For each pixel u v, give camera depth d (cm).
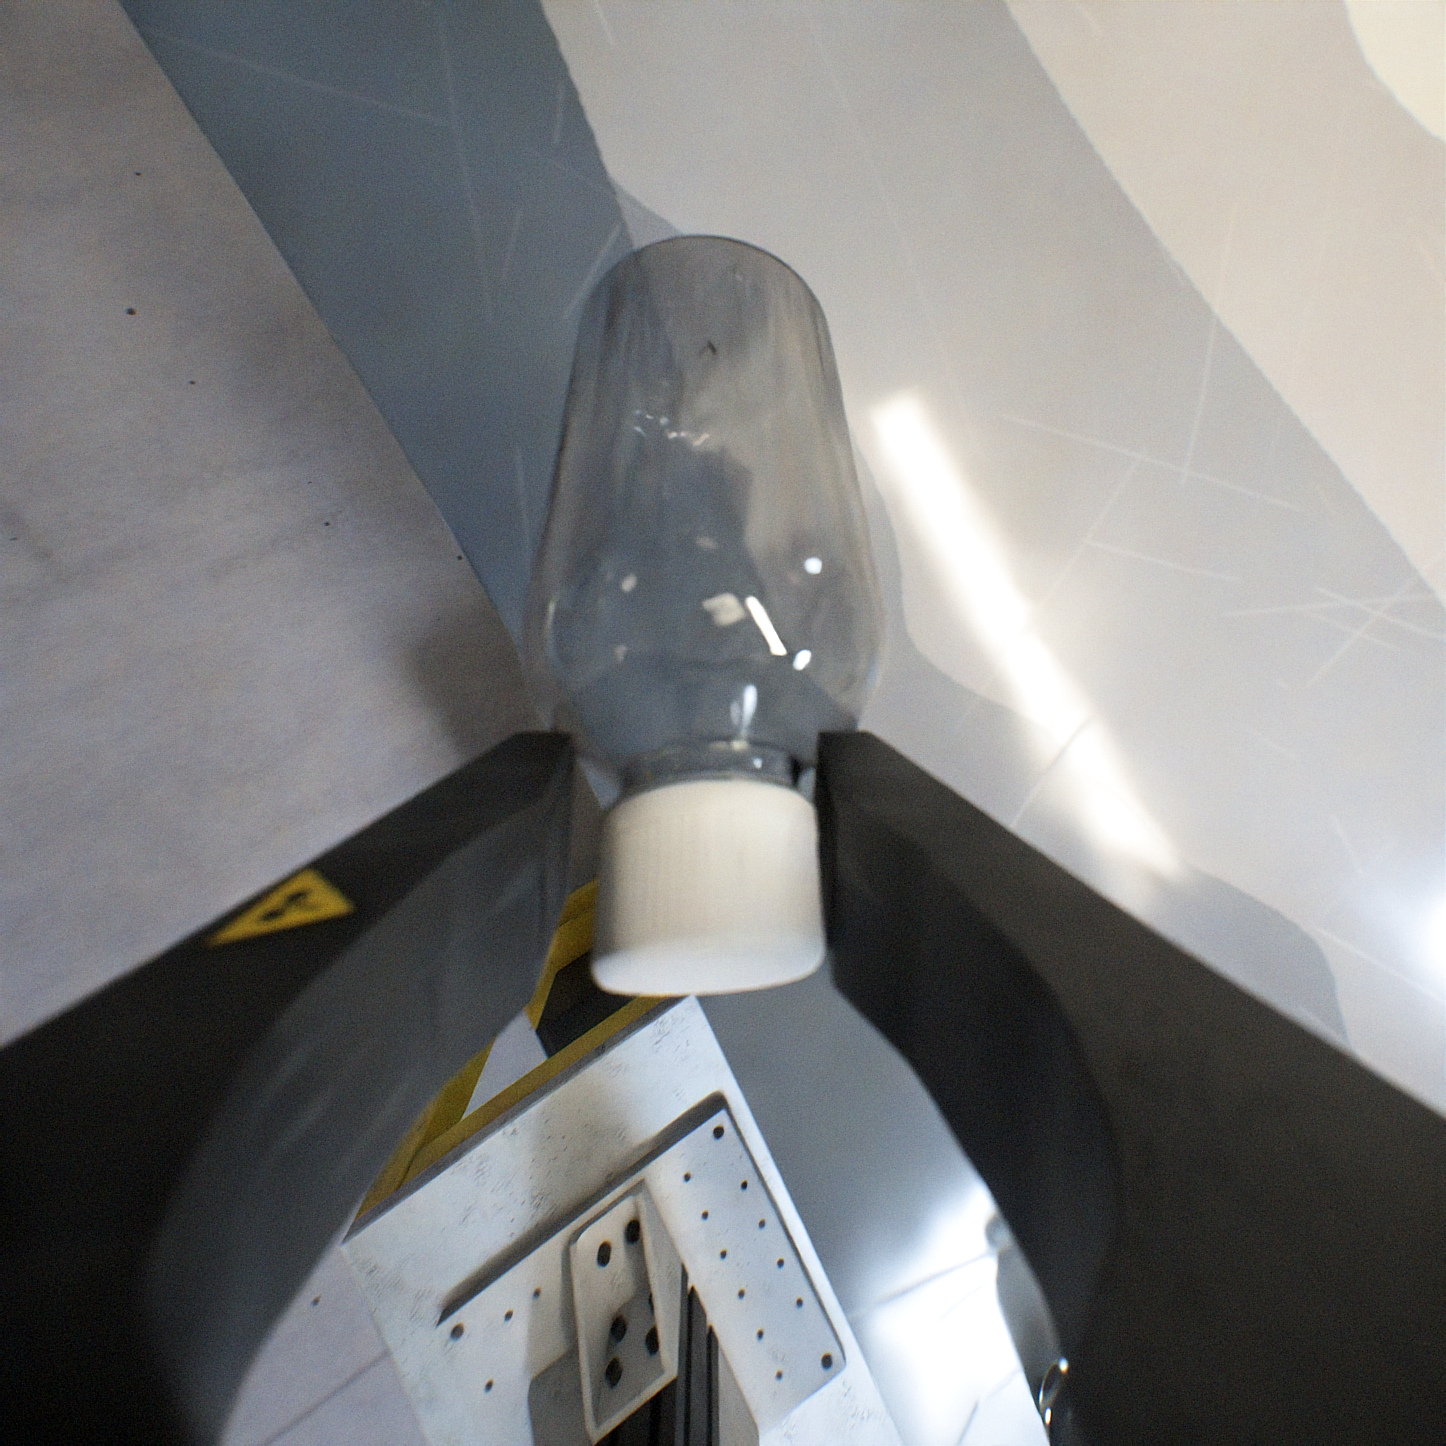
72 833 101.2
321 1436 103.6
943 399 32.9
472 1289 59.3
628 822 9.0
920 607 32.8
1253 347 34.2
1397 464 34.7
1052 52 33.4
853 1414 61.9
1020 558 33.2
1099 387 33.6
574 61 31.6
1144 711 33.6
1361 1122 5.4
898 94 32.8
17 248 101.2
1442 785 34.7
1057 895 7.4
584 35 31.6
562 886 10.3
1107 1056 5.6
